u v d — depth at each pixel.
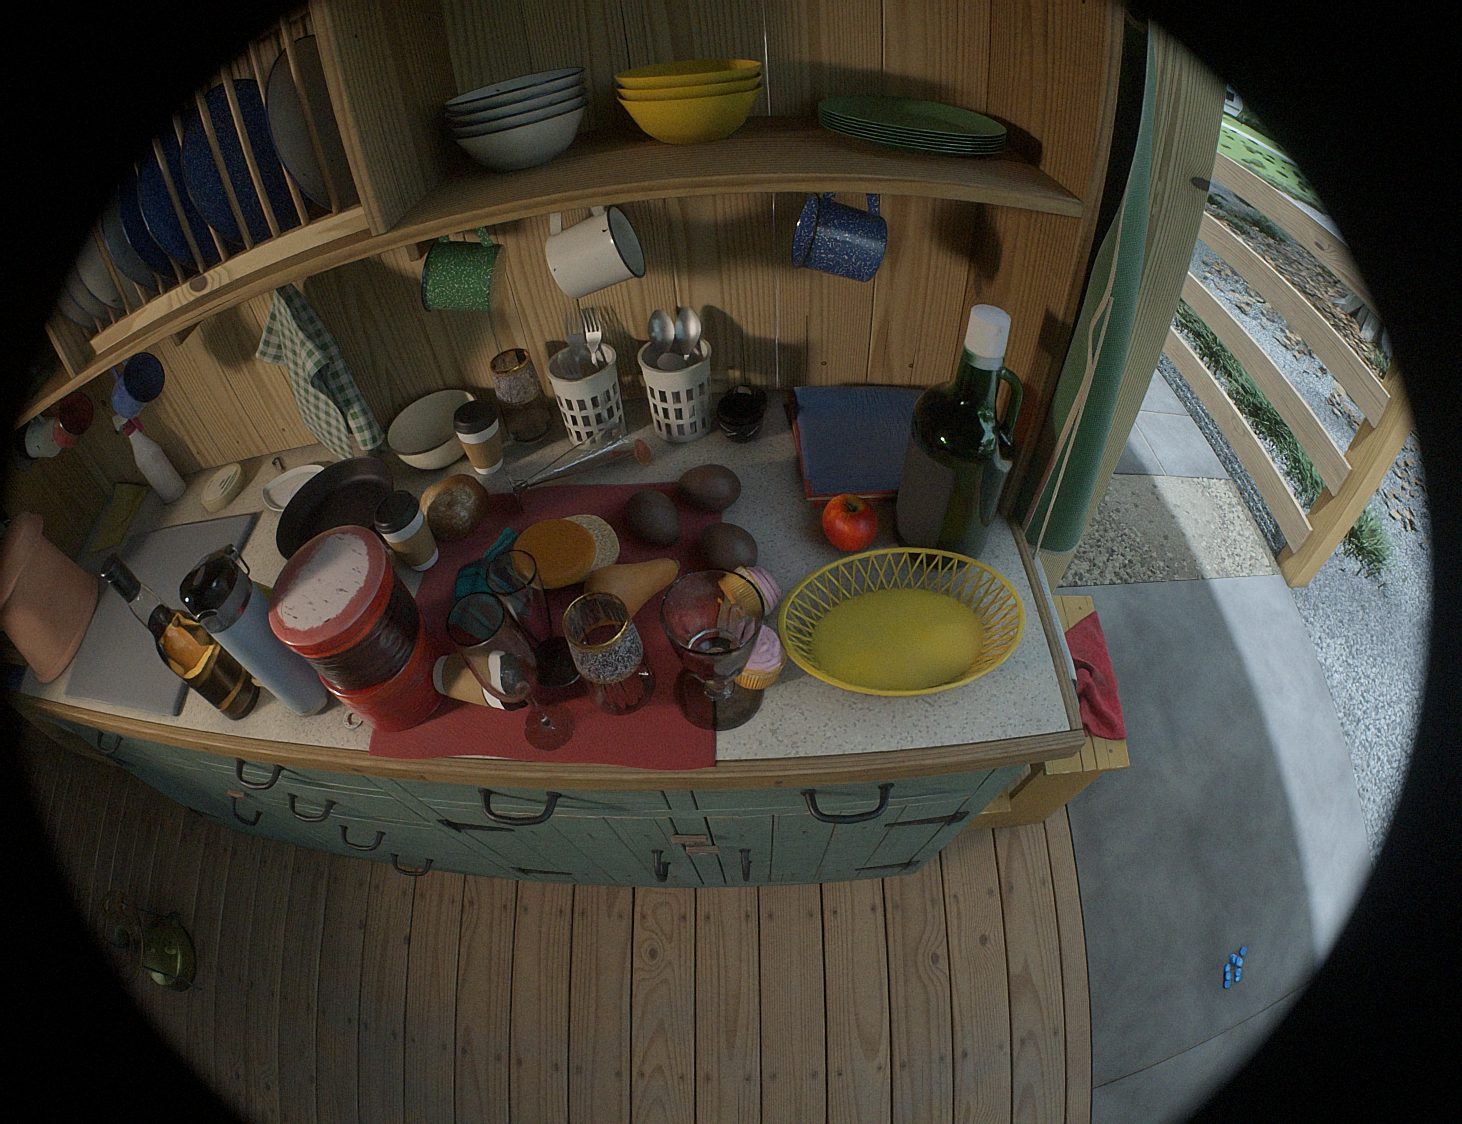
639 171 0.492
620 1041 1.170
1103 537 1.919
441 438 0.987
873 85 0.580
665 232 0.765
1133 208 0.475
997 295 0.712
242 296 0.502
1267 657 1.562
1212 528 1.902
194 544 0.901
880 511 0.824
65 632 0.756
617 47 0.543
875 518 0.754
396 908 1.365
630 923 1.349
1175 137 0.579
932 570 0.763
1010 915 1.270
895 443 0.869
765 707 0.675
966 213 0.717
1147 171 0.452
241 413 0.949
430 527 0.845
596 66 0.563
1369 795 1.171
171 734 0.679
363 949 1.296
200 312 0.503
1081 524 0.834
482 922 1.351
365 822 1.021
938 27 0.498
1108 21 0.283
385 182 0.460
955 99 0.580
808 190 0.474
